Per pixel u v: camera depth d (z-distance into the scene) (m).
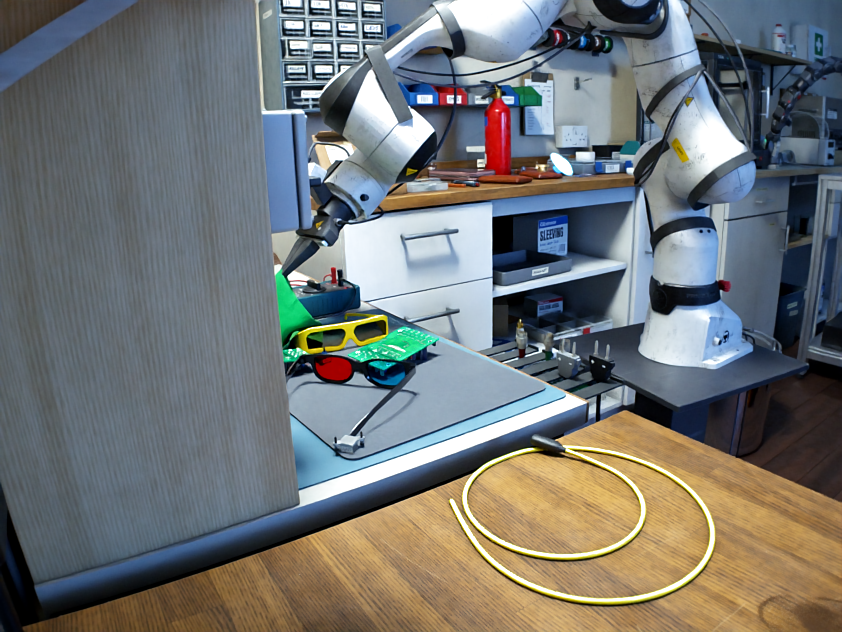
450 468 0.601
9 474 0.385
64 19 0.254
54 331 0.385
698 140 0.893
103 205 0.386
